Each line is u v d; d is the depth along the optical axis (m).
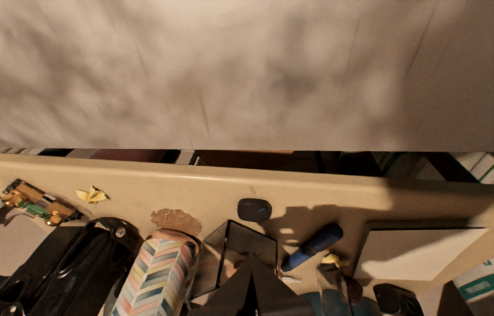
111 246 0.261
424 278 0.283
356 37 0.104
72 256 0.249
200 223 0.263
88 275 0.234
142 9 0.105
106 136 0.167
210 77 0.125
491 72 0.108
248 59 0.116
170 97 0.137
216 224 0.260
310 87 0.123
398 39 0.103
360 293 0.302
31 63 0.132
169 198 0.232
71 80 0.137
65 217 0.265
